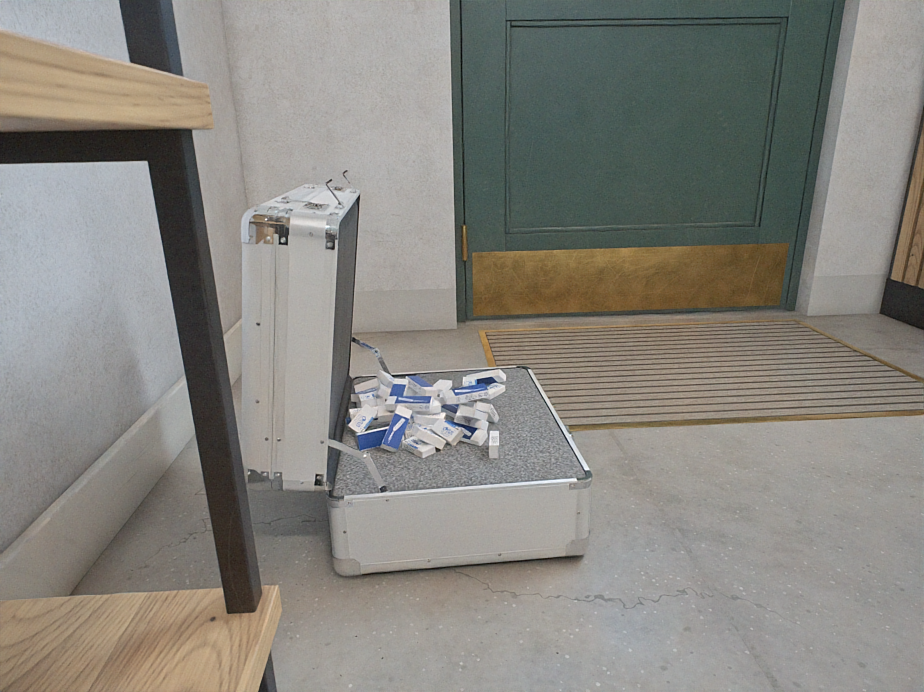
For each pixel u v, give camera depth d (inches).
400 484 29.64
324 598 28.95
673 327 68.43
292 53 59.89
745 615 27.40
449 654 25.65
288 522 34.81
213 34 55.39
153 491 38.23
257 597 20.84
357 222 40.01
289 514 35.56
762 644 25.83
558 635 26.51
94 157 15.86
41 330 29.19
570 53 63.98
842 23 64.13
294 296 25.36
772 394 50.45
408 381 38.81
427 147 63.43
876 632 26.34
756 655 25.28
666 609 27.84
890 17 62.09
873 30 62.39
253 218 24.21
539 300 71.84
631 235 70.06
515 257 70.03
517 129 66.08
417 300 68.57
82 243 32.95
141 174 40.16
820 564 30.54
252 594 20.38
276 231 24.55
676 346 62.25
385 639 26.49
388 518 29.19
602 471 39.43
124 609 20.85
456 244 69.20
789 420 45.76
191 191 16.30
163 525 34.78
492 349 62.51
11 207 27.41
